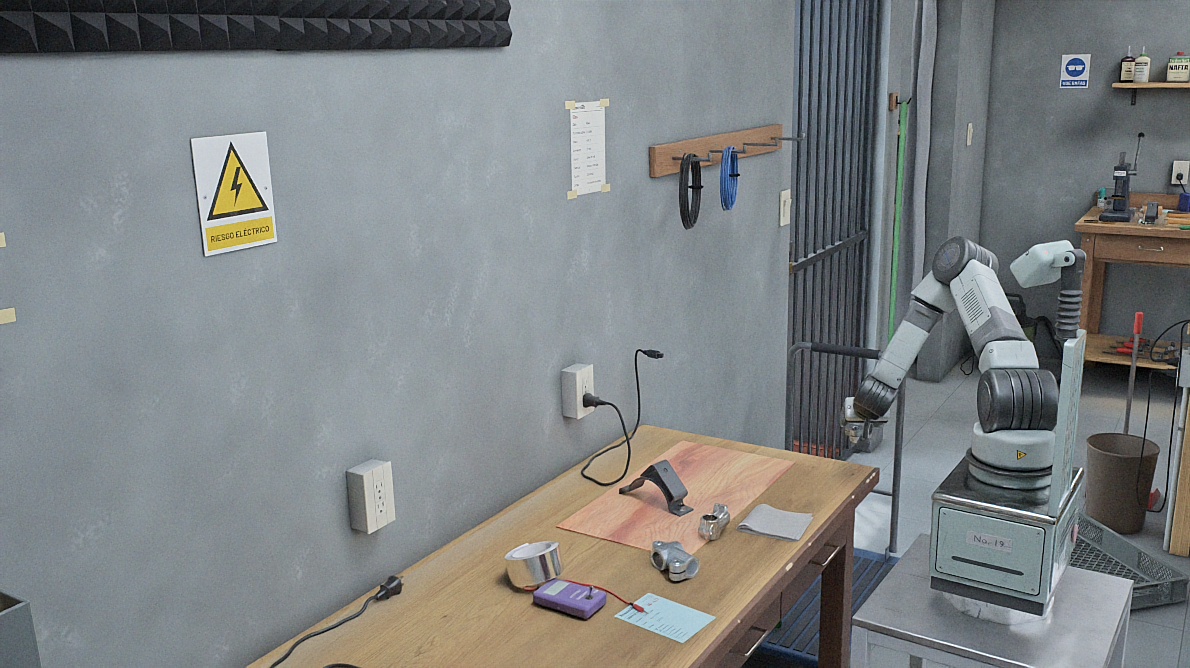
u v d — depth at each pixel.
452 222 2.066
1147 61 5.332
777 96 3.361
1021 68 5.796
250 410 1.692
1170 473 4.419
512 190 2.220
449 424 2.133
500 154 2.171
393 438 1.993
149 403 1.531
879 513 4.118
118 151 1.442
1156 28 5.408
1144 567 3.557
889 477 4.460
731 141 3.062
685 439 2.721
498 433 2.281
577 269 2.473
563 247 2.412
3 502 1.362
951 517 1.838
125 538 1.523
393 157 1.904
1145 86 5.331
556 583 1.938
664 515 2.270
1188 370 3.555
